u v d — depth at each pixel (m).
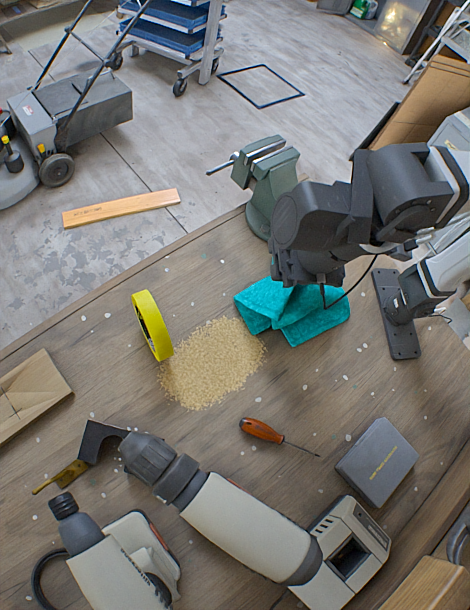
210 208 1.851
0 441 0.466
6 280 1.483
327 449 0.581
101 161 1.853
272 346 0.638
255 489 0.535
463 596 0.280
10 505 0.447
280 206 0.356
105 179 1.808
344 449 0.586
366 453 0.562
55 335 0.569
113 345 0.584
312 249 0.357
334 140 2.297
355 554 0.468
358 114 2.509
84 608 0.407
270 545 0.286
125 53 2.340
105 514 0.476
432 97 1.635
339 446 0.587
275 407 0.595
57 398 0.513
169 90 2.211
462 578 0.287
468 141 1.488
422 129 1.901
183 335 0.615
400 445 0.578
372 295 0.725
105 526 0.443
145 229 1.728
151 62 2.330
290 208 0.338
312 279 0.448
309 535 0.314
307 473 0.559
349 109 2.512
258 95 2.355
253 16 2.980
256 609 0.454
